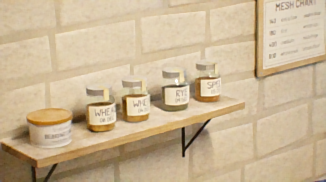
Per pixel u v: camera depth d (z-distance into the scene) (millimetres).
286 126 2390
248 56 2212
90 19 1817
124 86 1799
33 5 1708
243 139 2268
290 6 2259
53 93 1787
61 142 1653
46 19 1738
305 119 2450
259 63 2217
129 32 1905
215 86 1951
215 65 1939
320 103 2485
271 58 2247
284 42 2273
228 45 2148
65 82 1803
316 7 2342
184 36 2029
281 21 2245
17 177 1768
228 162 2242
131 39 1913
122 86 1808
